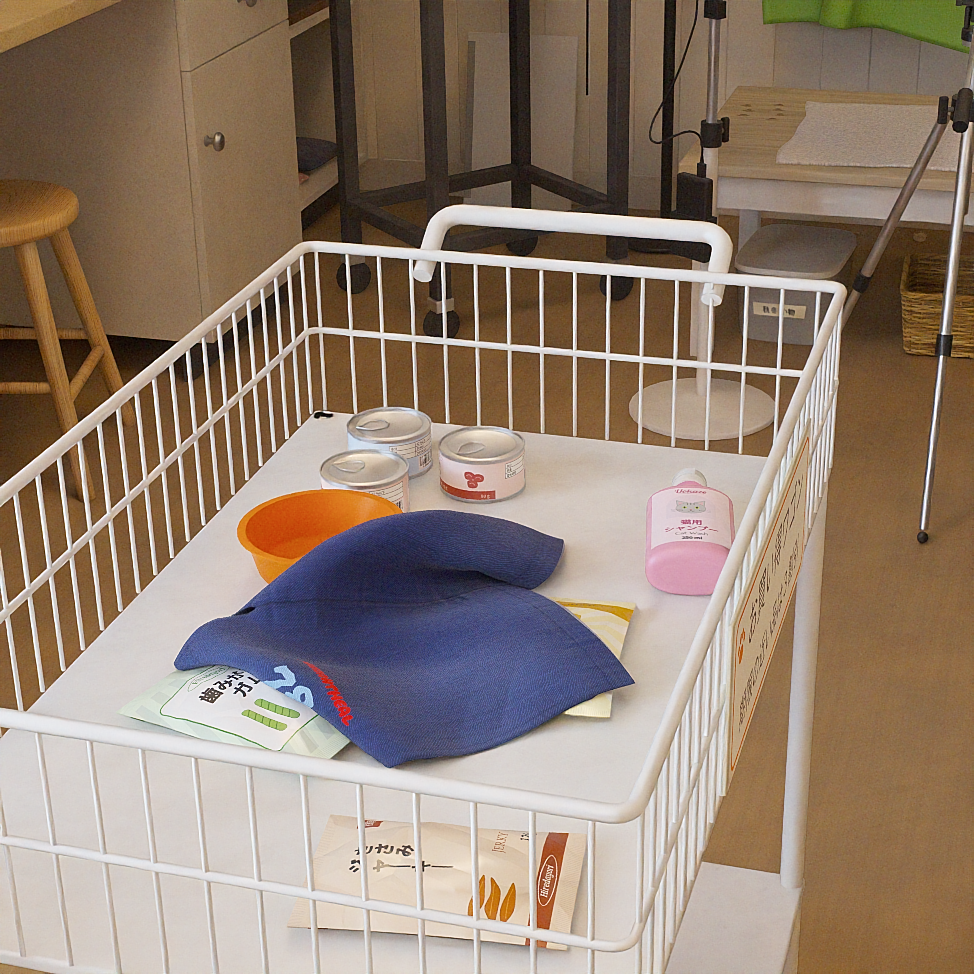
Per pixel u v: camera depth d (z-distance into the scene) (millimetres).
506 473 1595
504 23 4387
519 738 1276
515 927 968
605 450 1693
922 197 3384
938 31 3893
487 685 1307
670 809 1200
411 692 1304
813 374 1417
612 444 1705
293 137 3766
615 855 1158
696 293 3571
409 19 4450
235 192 3529
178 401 3476
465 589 1453
